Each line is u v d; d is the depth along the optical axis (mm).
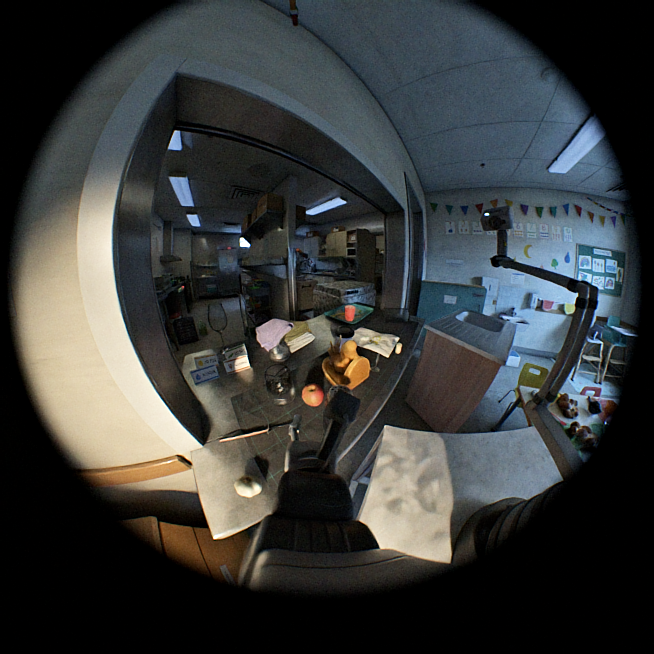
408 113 583
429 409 683
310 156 373
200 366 358
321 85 229
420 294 1668
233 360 400
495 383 696
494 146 461
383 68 264
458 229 1618
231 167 1285
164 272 2399
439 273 1961
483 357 432
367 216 3422
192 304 3235
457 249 1686
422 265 1655
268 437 195
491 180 920
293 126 239
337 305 1616
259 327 665
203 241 4153
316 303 1985
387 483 105
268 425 223
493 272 1279
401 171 822
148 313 139
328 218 3999
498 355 363
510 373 681
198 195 1710
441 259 1910
